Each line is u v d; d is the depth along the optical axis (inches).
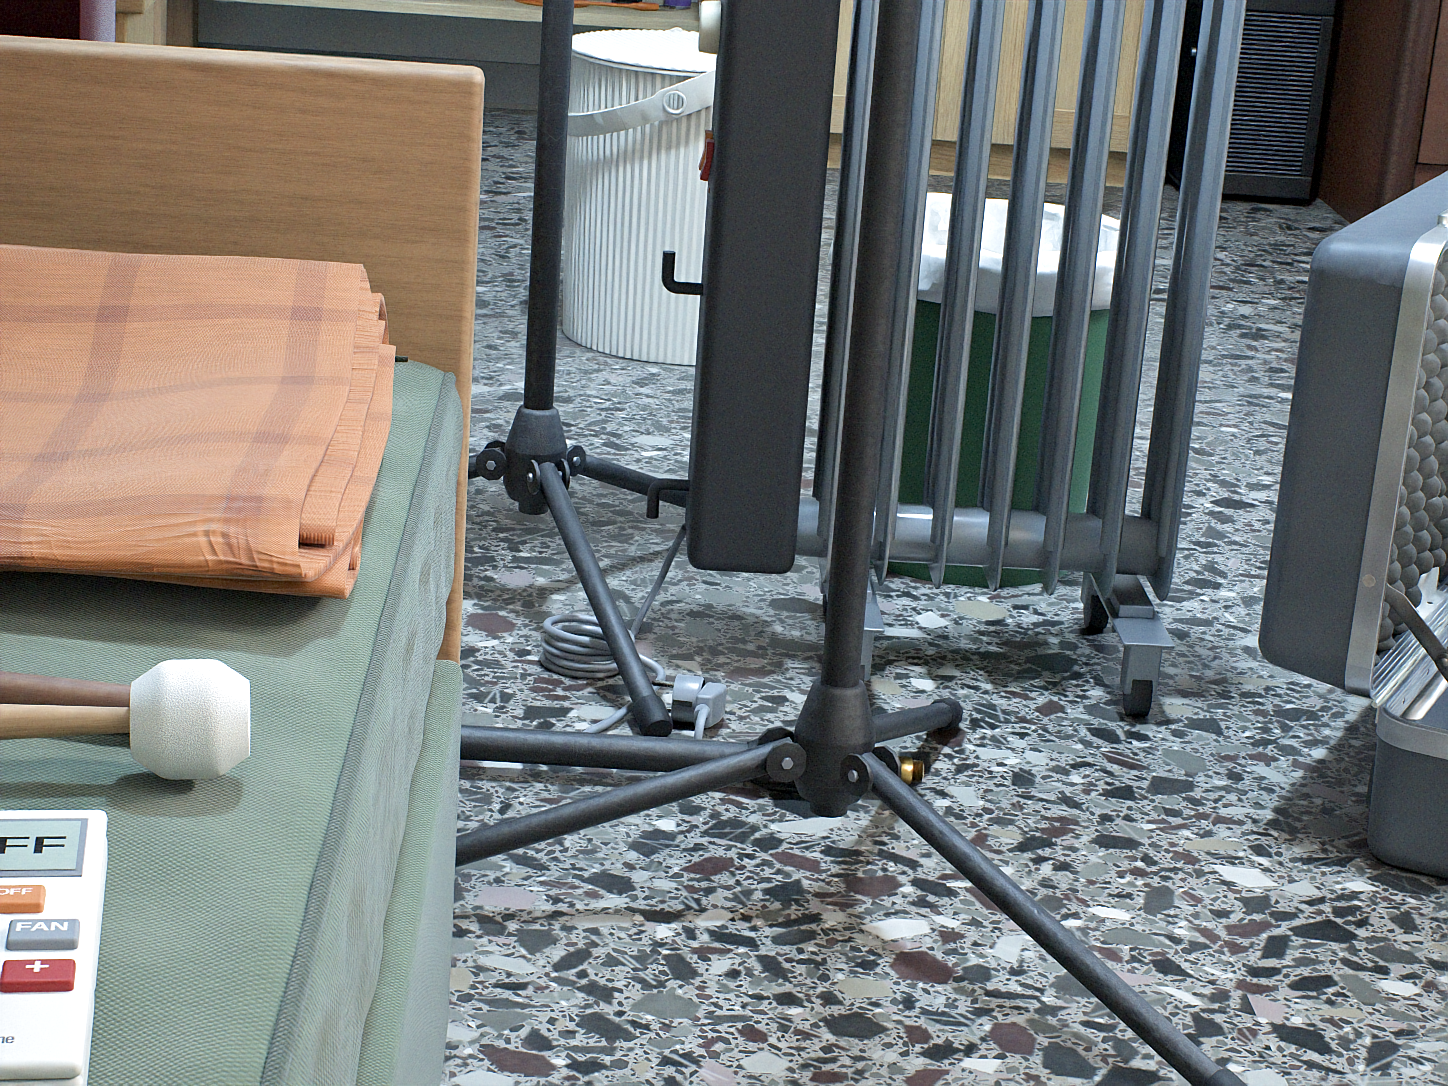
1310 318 71.88
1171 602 95.03
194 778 33.54
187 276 50.78
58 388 46.86
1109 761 80.65
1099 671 87.90
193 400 45.39
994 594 94.49
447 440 51.15
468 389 55.76
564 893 69.54
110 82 53.42
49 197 54.08
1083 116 82.48
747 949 67.27
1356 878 73.92
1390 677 75.92
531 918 68.04
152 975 28.99
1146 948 68.91
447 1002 58.04
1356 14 167.20
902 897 70.74
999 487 84.38
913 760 76.90
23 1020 26.27
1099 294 91.74
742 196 80.56
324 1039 30.66
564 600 90.73
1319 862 74.75
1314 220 166.11
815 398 117.79
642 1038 62.59
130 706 33.20
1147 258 81.77
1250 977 67.77
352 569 40.90
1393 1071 63.65
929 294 91.13
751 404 82.57
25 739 34.71
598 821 67.66
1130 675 83.56
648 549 96.48
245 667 37.73
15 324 49.03
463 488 56.38
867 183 64.00
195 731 33.01
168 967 29.21
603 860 71.59
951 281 83.87
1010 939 68.84
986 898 71.04
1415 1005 66.96
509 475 88.30
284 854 32.27
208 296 50.08
